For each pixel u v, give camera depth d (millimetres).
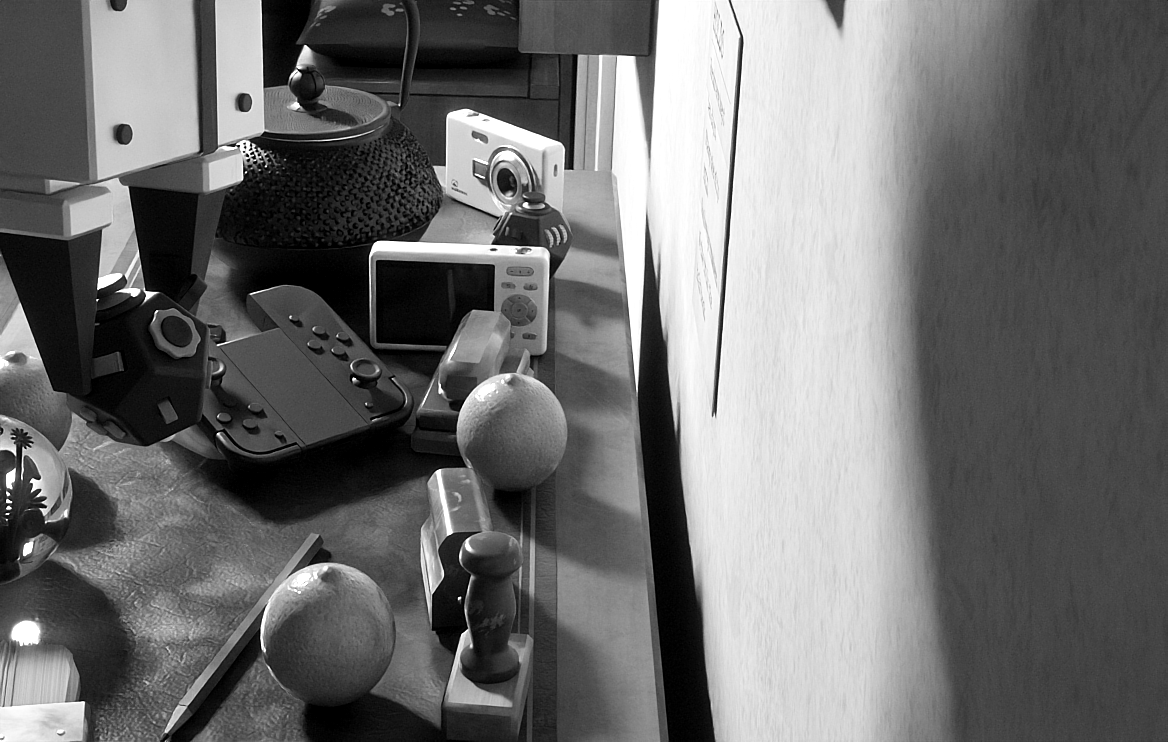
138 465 984
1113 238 283
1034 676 320
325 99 1208
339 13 3260
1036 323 325
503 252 1097
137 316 610
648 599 886
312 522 937
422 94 3251
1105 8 291
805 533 582
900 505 437
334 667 768
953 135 393
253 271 1172
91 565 895
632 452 1016
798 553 595
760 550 690
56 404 951
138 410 610
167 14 582
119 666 821
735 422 783
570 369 1107
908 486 429
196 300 637
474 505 852
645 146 1456
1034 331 326
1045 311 319
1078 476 298
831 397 540
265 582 886
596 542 930
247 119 631
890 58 465
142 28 571
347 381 1010
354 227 1148
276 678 783
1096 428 289
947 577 387
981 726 355
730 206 826
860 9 510
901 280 443
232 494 960
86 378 602
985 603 355
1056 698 307
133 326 607
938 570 396
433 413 999
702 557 908
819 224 571
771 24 701
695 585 941
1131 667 270
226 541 918
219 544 916
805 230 600
